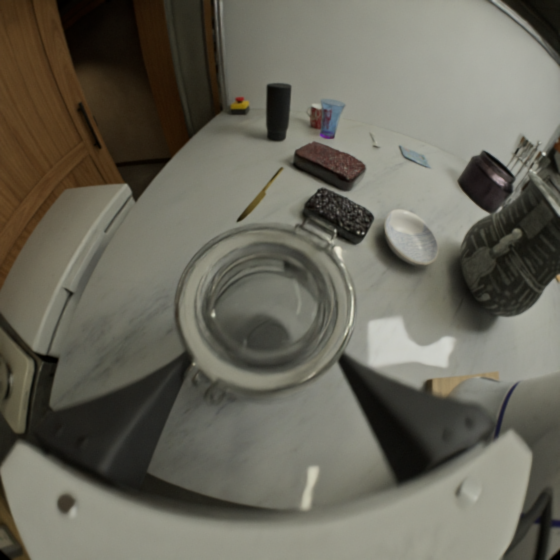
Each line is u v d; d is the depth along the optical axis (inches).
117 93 48.29
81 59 29.24
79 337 11.17
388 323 12.97
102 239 18.62
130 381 10.29
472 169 20.06
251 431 9.58
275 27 18.25
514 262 8.72
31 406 8.79
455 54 13.80
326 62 22.92
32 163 16.03
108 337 11.53
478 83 15.94
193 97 54.33
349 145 25.28
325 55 21.82
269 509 25.90
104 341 11.35
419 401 2.27
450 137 27.76
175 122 60.15
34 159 16.14
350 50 20.11
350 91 26.79
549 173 25.66
